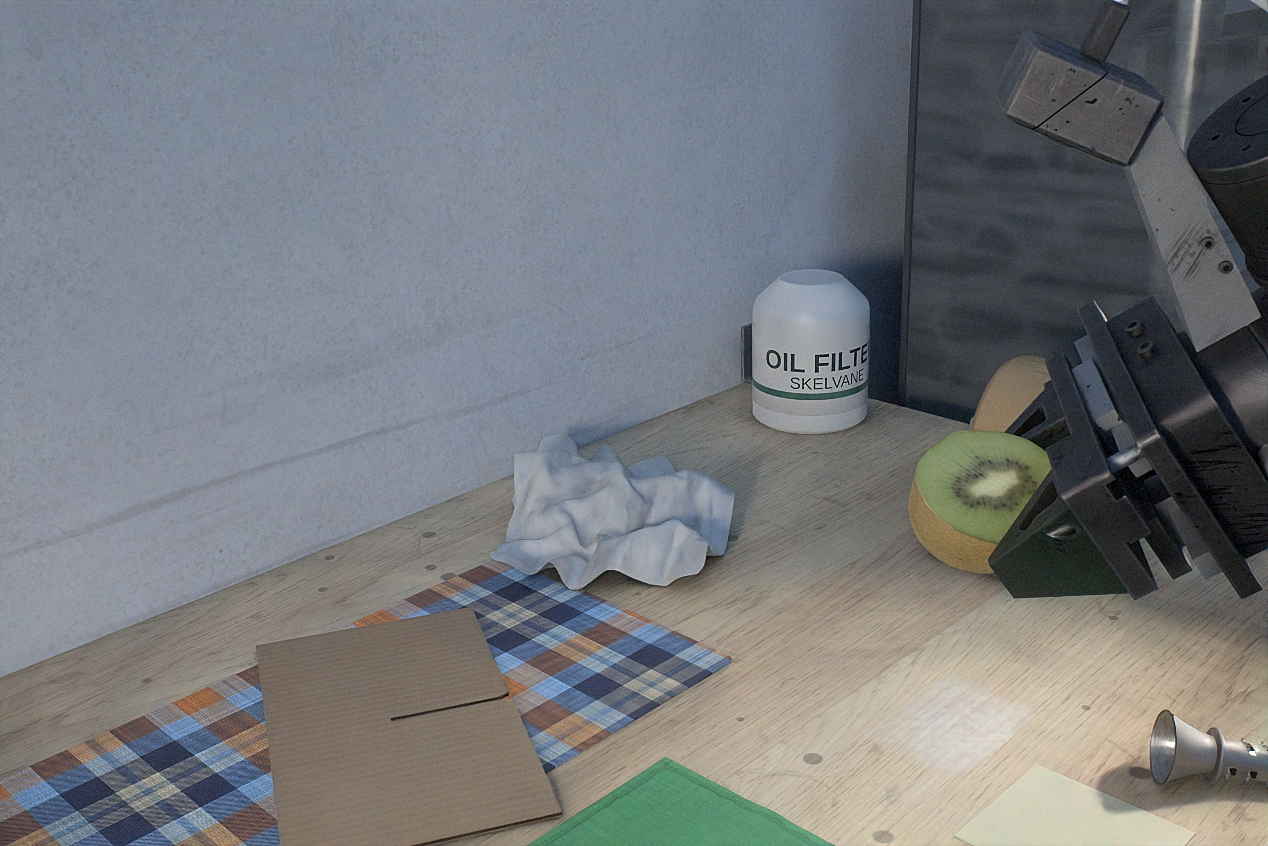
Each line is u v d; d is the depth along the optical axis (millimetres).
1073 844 726
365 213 1059
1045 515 431
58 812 783
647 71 1241
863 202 1528
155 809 782
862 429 1302
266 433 1041
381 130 1052
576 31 1169
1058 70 405
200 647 957
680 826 751
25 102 858
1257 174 395
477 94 1109
